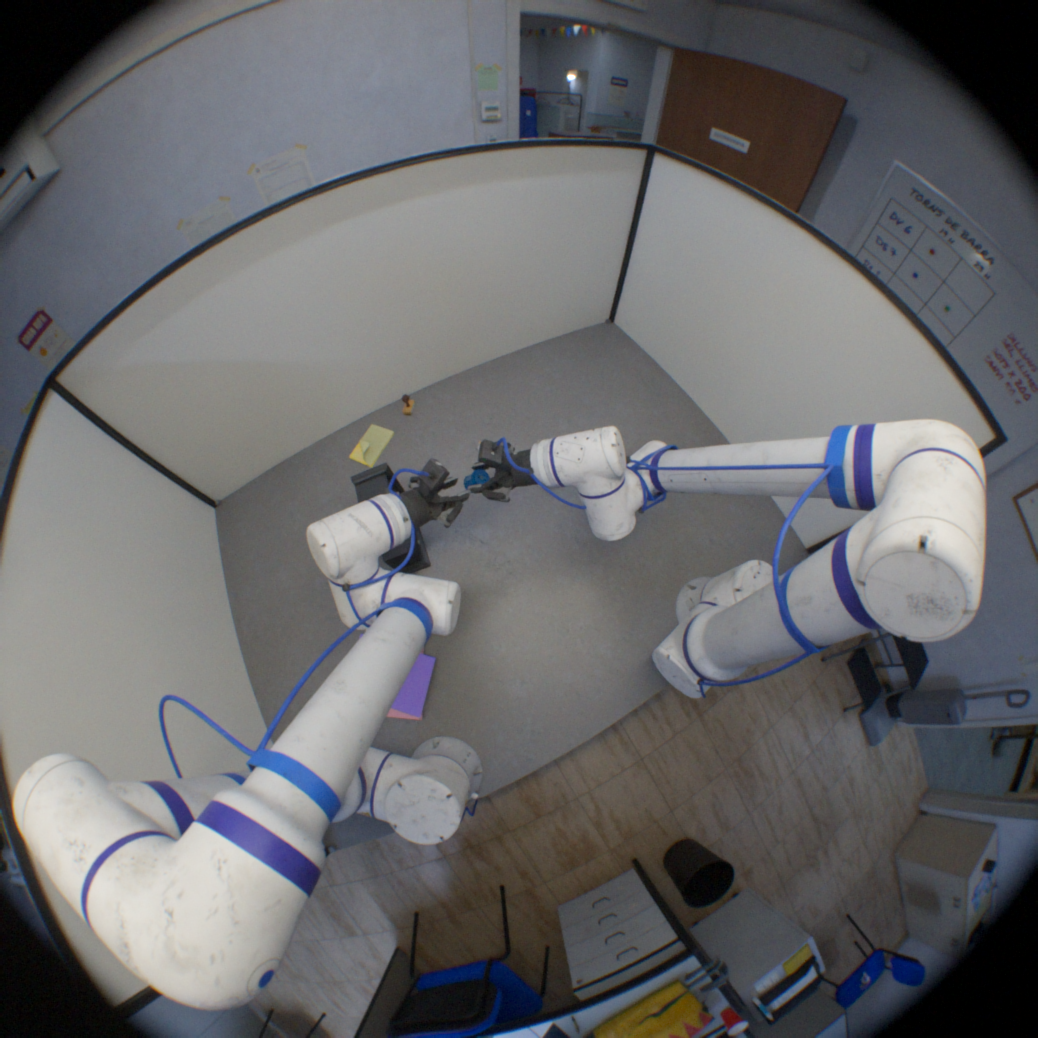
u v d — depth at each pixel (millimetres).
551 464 645
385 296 854
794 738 1336
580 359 1317
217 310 592
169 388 650
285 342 794
